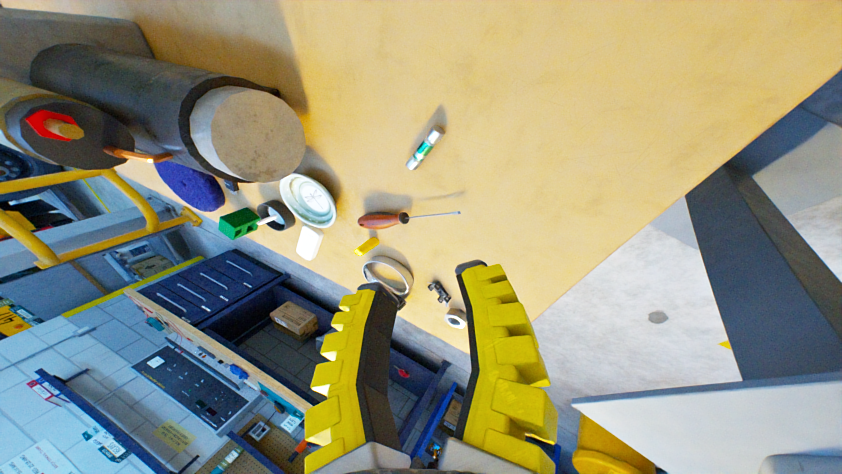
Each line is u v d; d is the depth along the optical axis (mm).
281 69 322
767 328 443
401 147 307
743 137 193
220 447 2431
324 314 2815
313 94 321
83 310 3112
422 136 289
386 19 245
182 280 2790
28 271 4549
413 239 384
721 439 337
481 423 79
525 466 69
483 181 286
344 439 89
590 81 208
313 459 88
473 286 115
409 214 360
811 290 453
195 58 373
